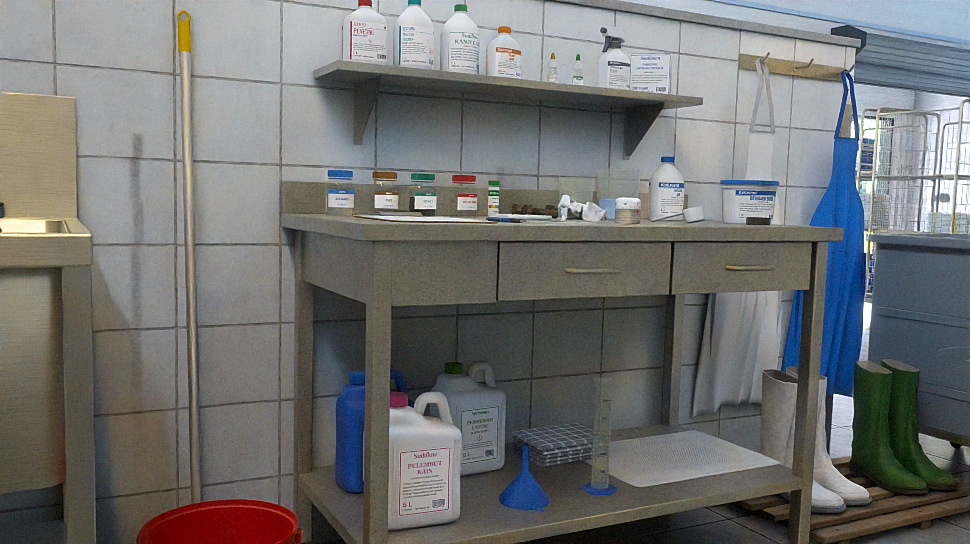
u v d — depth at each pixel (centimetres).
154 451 203.2
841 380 308.9
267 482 216.7
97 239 193.0
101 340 195.4
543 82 219.8
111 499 199.7
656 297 269.4
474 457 216.0
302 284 209.7
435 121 228.6
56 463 132.3
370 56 203.0
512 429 249.3
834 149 290.7
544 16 241.0
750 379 287.7
